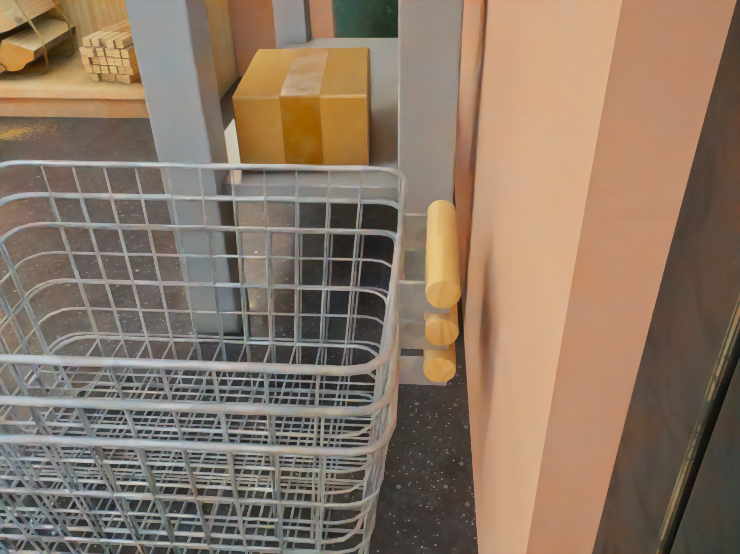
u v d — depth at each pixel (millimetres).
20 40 1522
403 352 815
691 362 213
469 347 743
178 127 705
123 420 679
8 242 1064
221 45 1625
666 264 236
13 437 442
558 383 275
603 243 238
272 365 391
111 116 1533
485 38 647
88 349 834
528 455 335
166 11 642
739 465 185
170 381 781
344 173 777
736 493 186
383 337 604
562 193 269
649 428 250
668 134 215
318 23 1697
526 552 336
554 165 287
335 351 819
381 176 767
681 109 211
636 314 253
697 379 208
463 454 679
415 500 633
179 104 691
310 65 829
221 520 620
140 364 397
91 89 1487
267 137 759
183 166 640
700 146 211
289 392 760
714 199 199
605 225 234
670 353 231
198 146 715
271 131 755
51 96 1502
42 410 746
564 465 300
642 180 224
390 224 1087
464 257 870
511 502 391
